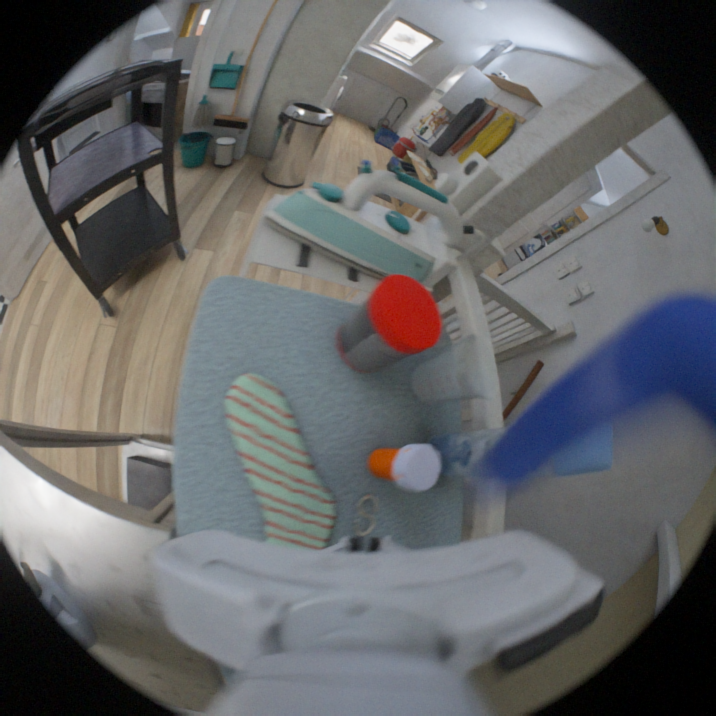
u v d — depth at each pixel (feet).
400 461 0.604
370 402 0.863
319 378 0.801
